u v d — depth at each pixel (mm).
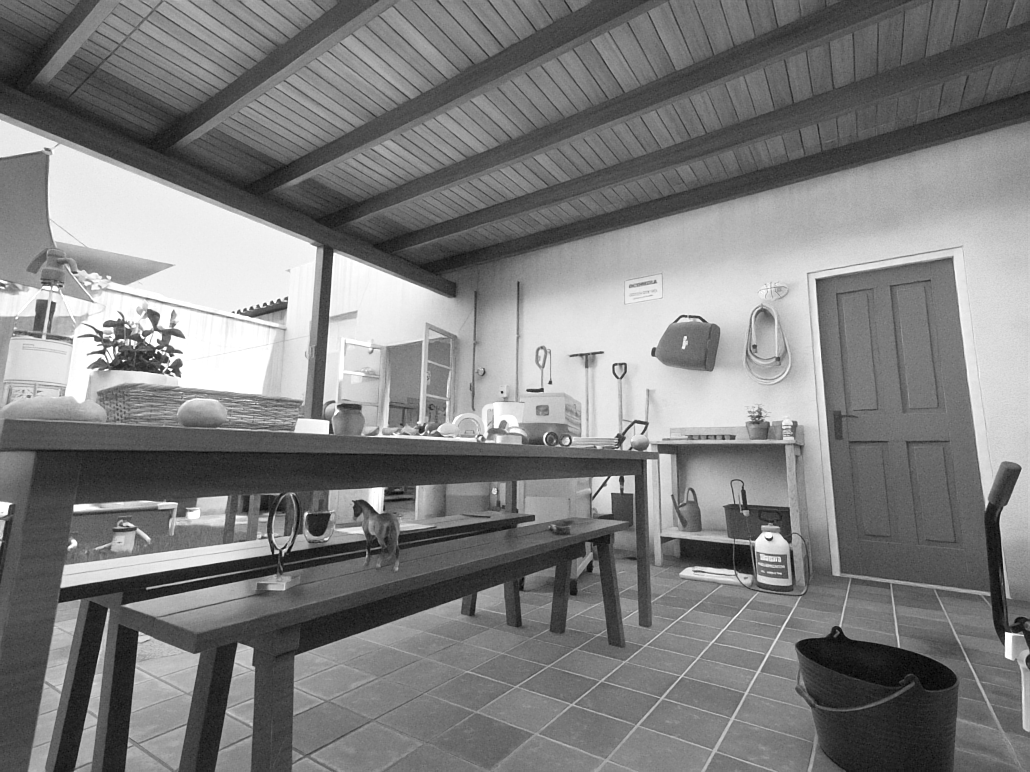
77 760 1262
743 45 2556
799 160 3503
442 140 3341
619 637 1998
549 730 1385
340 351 5681
